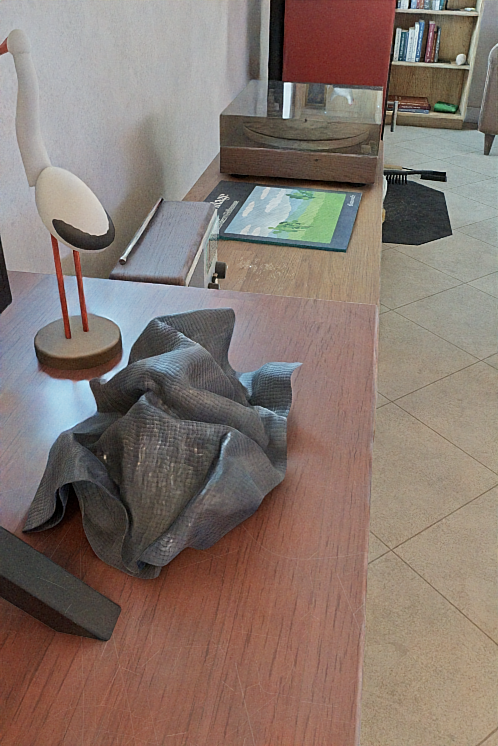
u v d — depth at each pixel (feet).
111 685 1.005
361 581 1.175
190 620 1.103
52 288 2.093
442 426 6.107
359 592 1.155
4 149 3.359
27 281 2.131
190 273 2.643
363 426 1.539
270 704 0.984
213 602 1.134
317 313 1.982
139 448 1.249
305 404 1.607
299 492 1.358
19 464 1.414
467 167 12.766
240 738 0.941
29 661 1.035
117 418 1.486
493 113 12.880
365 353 1.801
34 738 0.934
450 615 4.420
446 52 15.016
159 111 5.776
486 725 3.794
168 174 6.262
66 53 3.906
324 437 1.505
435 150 13.704
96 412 1.554
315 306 2.018
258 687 1.006
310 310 1.996
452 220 10.412
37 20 3.523
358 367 1.744
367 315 1.976
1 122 3.300
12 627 1.085
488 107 12.865
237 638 1.077
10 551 1.047
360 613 1.119
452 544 4.937
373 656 4.164
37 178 1.581
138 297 2.050
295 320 1.945
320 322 1.937
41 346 1.731
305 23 8.852
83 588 1.094
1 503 1.318
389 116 15.331
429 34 14.245
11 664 1.029
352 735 0.946
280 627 1.095
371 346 1.832
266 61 11.114
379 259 3.897
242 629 1.091
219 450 1.252
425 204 10.953
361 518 1.300
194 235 2.884
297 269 3.766
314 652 1.057
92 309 1.983
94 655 1.046
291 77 9.254
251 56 9.730
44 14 3.589
